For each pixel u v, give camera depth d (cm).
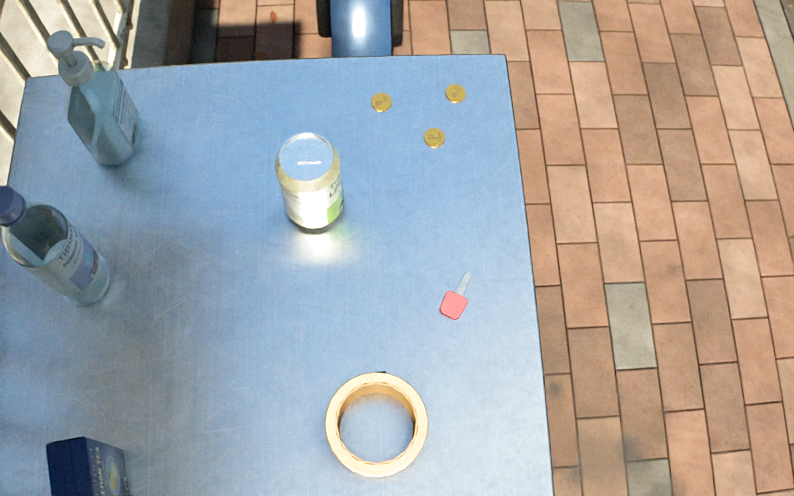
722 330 170.0
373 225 82.1
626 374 166.2
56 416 74.3
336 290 79.6
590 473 158.4
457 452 74.0
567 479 157.9
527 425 75.0
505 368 77.0
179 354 76.9
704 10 202.3
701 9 202.4
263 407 75.2
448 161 85.0
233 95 87.5
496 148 85.6
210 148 85.1
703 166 184.7
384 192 83.5
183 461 73.2
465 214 82.8
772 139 188.1
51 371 75.9
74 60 70.4
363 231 81.9
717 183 183.2
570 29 198.2
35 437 73.5
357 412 75.3
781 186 183.4
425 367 76.9
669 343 168.8
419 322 78.5
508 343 77.9
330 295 79.4
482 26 197.8
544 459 73.9
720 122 189.4
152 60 164.4
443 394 76.0
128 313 78.3
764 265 175.7
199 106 87.0
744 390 165.1
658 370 166.9
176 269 80.1
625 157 185.1
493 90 88.3
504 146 85.7
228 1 199.5
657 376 166.2
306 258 80.7
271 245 81.2
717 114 190.3
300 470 73.2
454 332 78.2
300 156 72.3
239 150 85.0
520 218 82.7
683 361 167.4
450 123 86.6
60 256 66.7
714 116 190.0
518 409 75.6
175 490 72.2
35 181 83.4
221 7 198.8
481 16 198.9
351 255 80.9
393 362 77.1
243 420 74.7
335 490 72.6
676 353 168.0
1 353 76.4
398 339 77.9
